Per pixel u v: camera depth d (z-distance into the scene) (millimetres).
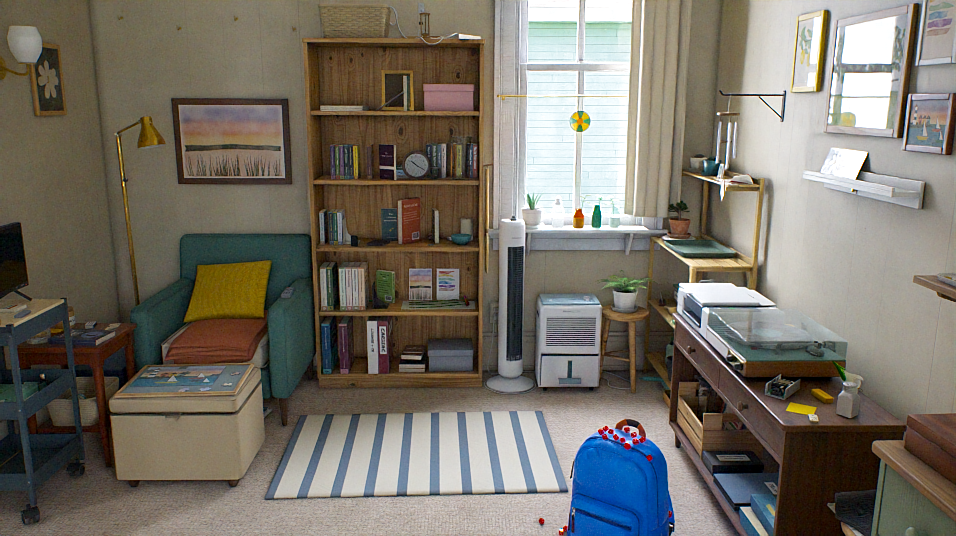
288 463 3237
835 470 2219
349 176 3919
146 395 2942
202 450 2980
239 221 4203
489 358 4275
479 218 3903
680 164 4043
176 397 2949
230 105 4052
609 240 4247
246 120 4071
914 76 2290
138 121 3773
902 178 2334
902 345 2352
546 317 3972
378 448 3391
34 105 3428
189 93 4049
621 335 4378
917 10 2268
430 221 4190
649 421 3707
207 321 3750
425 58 4002
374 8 3687
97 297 4031
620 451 2450
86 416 3200
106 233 4132
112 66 4011
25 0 3368
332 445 3418
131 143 4100
